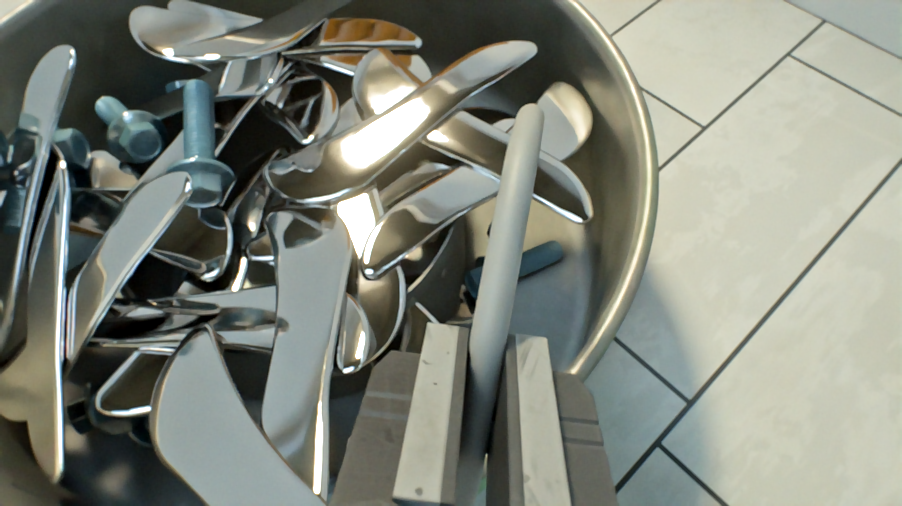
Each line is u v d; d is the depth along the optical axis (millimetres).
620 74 197
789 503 206
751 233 265
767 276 253
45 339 175
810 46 327
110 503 207
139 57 268
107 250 170
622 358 236
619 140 203
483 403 88
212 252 187
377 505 58
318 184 201
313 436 138
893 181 277
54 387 170
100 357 241
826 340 237
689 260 258
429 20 280
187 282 190
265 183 215
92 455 220
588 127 216
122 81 268
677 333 241
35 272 182
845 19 329
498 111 224
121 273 166
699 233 265
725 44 329
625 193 194
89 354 241
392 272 185
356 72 227
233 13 235
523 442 70
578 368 143
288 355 156
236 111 215
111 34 253
